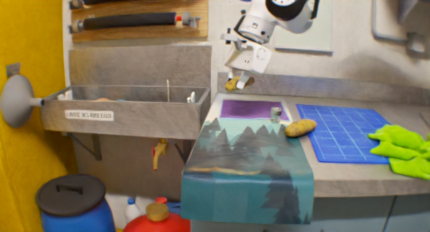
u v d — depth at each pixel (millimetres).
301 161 602
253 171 559
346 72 1112
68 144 1298
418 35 960
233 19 1105
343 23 1052
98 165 1384
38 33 997
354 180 526
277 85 1133
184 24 1056
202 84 1169
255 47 729
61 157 1237
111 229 1032
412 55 1043
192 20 1060
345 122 838
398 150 579
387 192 526
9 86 833
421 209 568
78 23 1092
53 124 1025
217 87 1165
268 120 849
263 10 767
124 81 1202
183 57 1144
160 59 1157
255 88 1147
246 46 779
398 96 1077
